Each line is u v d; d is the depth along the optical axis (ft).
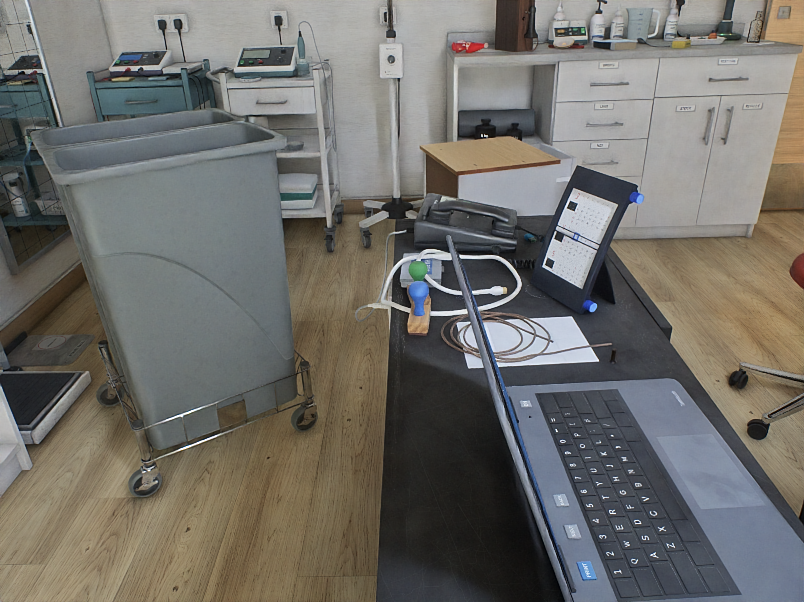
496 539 1.883
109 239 4.396
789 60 8.841
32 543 4.956
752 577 1.686
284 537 4.930
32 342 7.808
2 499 5.401
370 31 10.371
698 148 9.427
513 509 1.988
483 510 1.988
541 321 3.069
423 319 2.979
